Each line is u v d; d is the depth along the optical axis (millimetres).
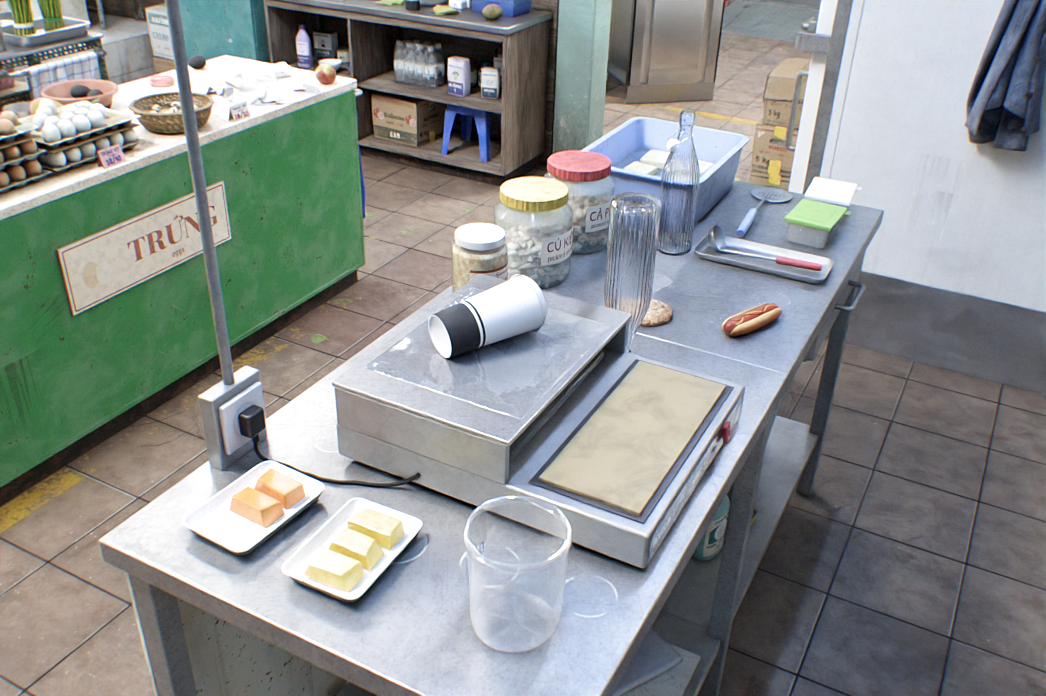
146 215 2820
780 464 2594
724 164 2341
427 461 1368
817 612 2422
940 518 2752
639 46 6061
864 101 3210
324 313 3696
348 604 1211
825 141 3325
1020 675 2267
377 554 1271
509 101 4662
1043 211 3097
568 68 4840
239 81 3408
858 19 3110
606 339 1522
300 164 3380
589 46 4736
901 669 2272
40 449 2711
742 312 1853
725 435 1477
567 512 1280
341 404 1402
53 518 2643
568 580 1258
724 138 2486
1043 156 3028
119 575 2464
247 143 3121
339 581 1219
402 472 1404
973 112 2947
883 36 3096
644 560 1254
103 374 2842
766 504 2446
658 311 1885
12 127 2455
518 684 1111
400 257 4150
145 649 1419
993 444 3076
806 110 3442
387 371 1420
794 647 2321
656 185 2199
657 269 2079
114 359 2864
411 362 1444
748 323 1821
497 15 4545
